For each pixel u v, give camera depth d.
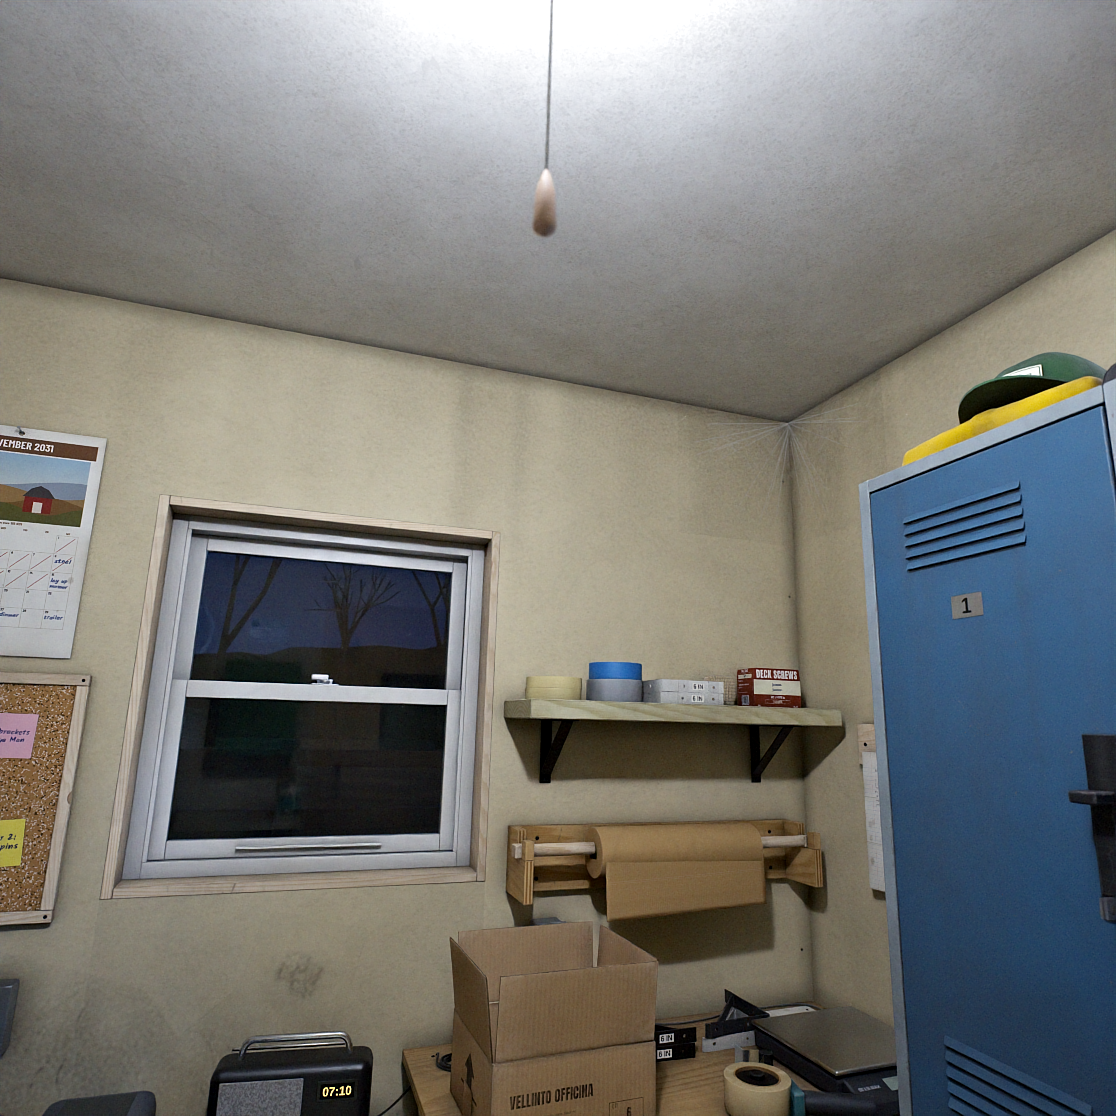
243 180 1.178
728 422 1.991
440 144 1.095
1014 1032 0.794
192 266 1.407
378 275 1.421
